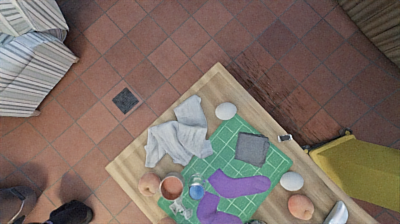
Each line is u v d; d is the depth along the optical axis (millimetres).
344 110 1619
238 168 801
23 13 1201
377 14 1526
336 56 1650
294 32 1665
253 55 1653
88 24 1675
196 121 812
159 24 1674
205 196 791
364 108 1620
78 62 1654
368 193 1173
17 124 1620
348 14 1652
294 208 732
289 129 1610
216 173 797
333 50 1653
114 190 1582
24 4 1180
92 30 1672
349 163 1185
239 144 782
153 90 1636
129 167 805
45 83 1486
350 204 793
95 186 1584
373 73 1638
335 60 1647
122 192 1581
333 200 794
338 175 1313
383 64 1643
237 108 820
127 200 1576
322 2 1681
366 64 1644
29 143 1610
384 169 1046
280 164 801
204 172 800
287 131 1609
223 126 812
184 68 1647
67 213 1422
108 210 1572
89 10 1684
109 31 1671
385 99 1624
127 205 1574
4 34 1383
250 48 1657
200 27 1671
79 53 1659
